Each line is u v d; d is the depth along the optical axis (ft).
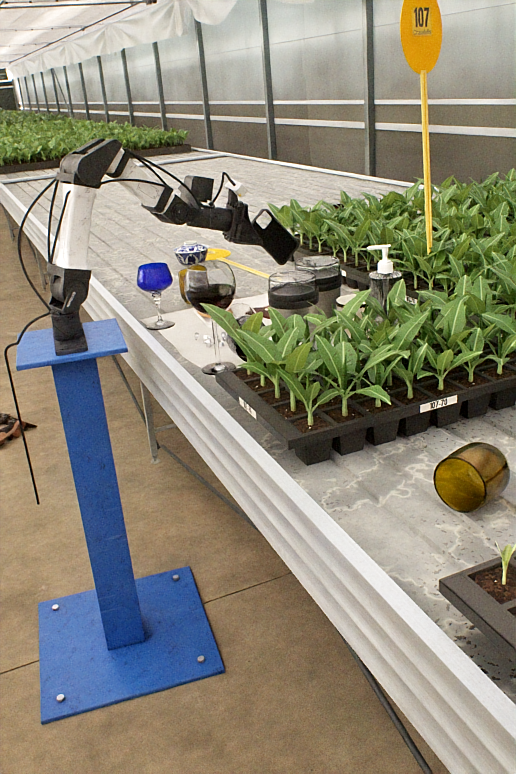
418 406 3.754
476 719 2.193
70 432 5.588
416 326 3.984
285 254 6.389
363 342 4.142
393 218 6.820
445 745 2.412
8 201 14.350
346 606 2.936
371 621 2.743
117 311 6.137
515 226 6.090
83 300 5.380
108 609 6.232
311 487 3.462
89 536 5.940
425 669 2.426
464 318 4.111
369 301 4.643
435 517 3.156
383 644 2.689
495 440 3.746
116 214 11.323
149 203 5.575
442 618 2.582
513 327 4.132
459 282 4.675
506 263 5.050
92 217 11.236
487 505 3.210
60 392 5.457
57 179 5.247
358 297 4.538
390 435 3.801
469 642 2.466
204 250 7.533
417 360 3.818
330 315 5.312
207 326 5.815
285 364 3.818
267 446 3.878
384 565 2.881
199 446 4.577
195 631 6.514
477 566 2.524
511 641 2.189
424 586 2.747
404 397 3.864
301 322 4.331
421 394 3.896
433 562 2.874
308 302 4.880
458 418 4.007
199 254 7.518
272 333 4.331
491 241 5.642
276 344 4.019
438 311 4.783
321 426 3.632
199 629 6.534
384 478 3.486
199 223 5.891
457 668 2.258
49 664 6.278
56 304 5.457
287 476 3.412
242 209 5.954
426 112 5.244
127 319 5.904
